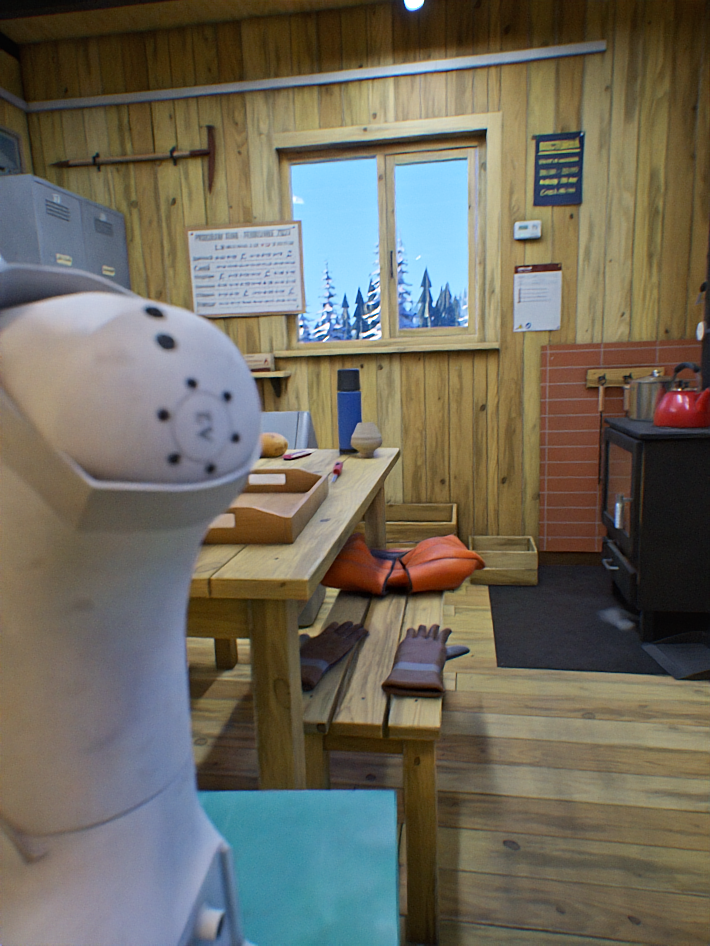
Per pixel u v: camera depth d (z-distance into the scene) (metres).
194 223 3.200
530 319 3.026
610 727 1.809
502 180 2.947
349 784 1.602
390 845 0.481
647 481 2.207
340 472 1.621
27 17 2.686
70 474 0.225
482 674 2.130
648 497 2.216
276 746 0.972
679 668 2.113
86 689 0.298
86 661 0.293
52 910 0.303
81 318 0.241
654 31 2.759
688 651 2.236
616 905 1.236
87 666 0.295
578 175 2.889
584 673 2.116
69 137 3.224
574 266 2.961
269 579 0.865
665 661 2.169
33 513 0.247
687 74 2.767
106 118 3.186
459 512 3.240
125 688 0.309
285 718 0.962
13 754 0.299
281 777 0.980
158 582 0.294
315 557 0.951
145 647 0.312
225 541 1.038
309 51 2.983
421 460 3.225
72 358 0.226
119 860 0.316
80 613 0.280
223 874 0.373
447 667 2.185
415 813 1.124
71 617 0.280
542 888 1.278
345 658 1.284
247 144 3.098
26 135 3.231
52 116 3.219
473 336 3.155
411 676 1.154
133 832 0.321
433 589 1.615
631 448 2.263
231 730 1.856
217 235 3.178
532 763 1.662
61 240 2.732
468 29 2.865
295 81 2.994
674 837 1.402
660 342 2.937
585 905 1.237
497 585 2.945
